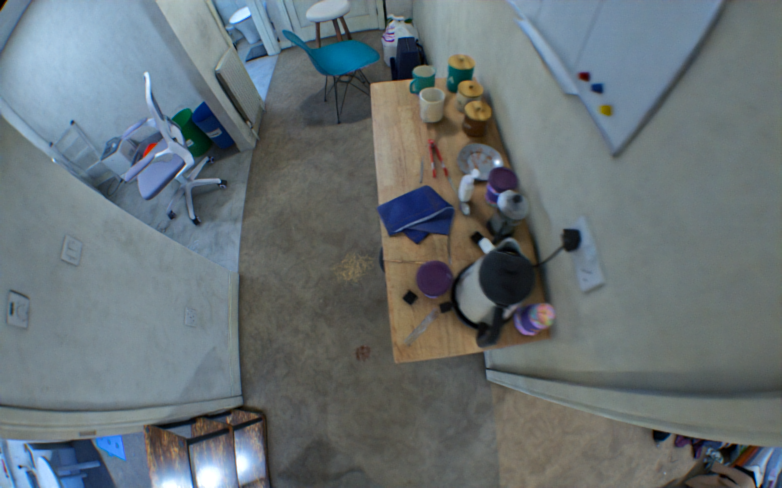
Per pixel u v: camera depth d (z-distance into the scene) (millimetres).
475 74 1061
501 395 1497
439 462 1400
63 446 1138
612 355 474
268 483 1328
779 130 89
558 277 698
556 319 725
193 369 1170
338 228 1820
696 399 232
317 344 1618
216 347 1409
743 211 172
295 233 1824
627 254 420
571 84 457
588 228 527
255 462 1368
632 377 406
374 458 1419
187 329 1188
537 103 639
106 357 651
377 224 1817
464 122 881
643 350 381
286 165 1989
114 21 758
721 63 134
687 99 215
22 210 304
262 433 1425
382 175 879
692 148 235
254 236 1833
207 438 941
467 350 723
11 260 265
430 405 1501
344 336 1627
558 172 621
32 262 359
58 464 899
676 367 298
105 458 1296
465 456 1404
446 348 727
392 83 1007
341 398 1526
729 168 181
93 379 560
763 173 131
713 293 233
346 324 1647
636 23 234
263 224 1855
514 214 668
